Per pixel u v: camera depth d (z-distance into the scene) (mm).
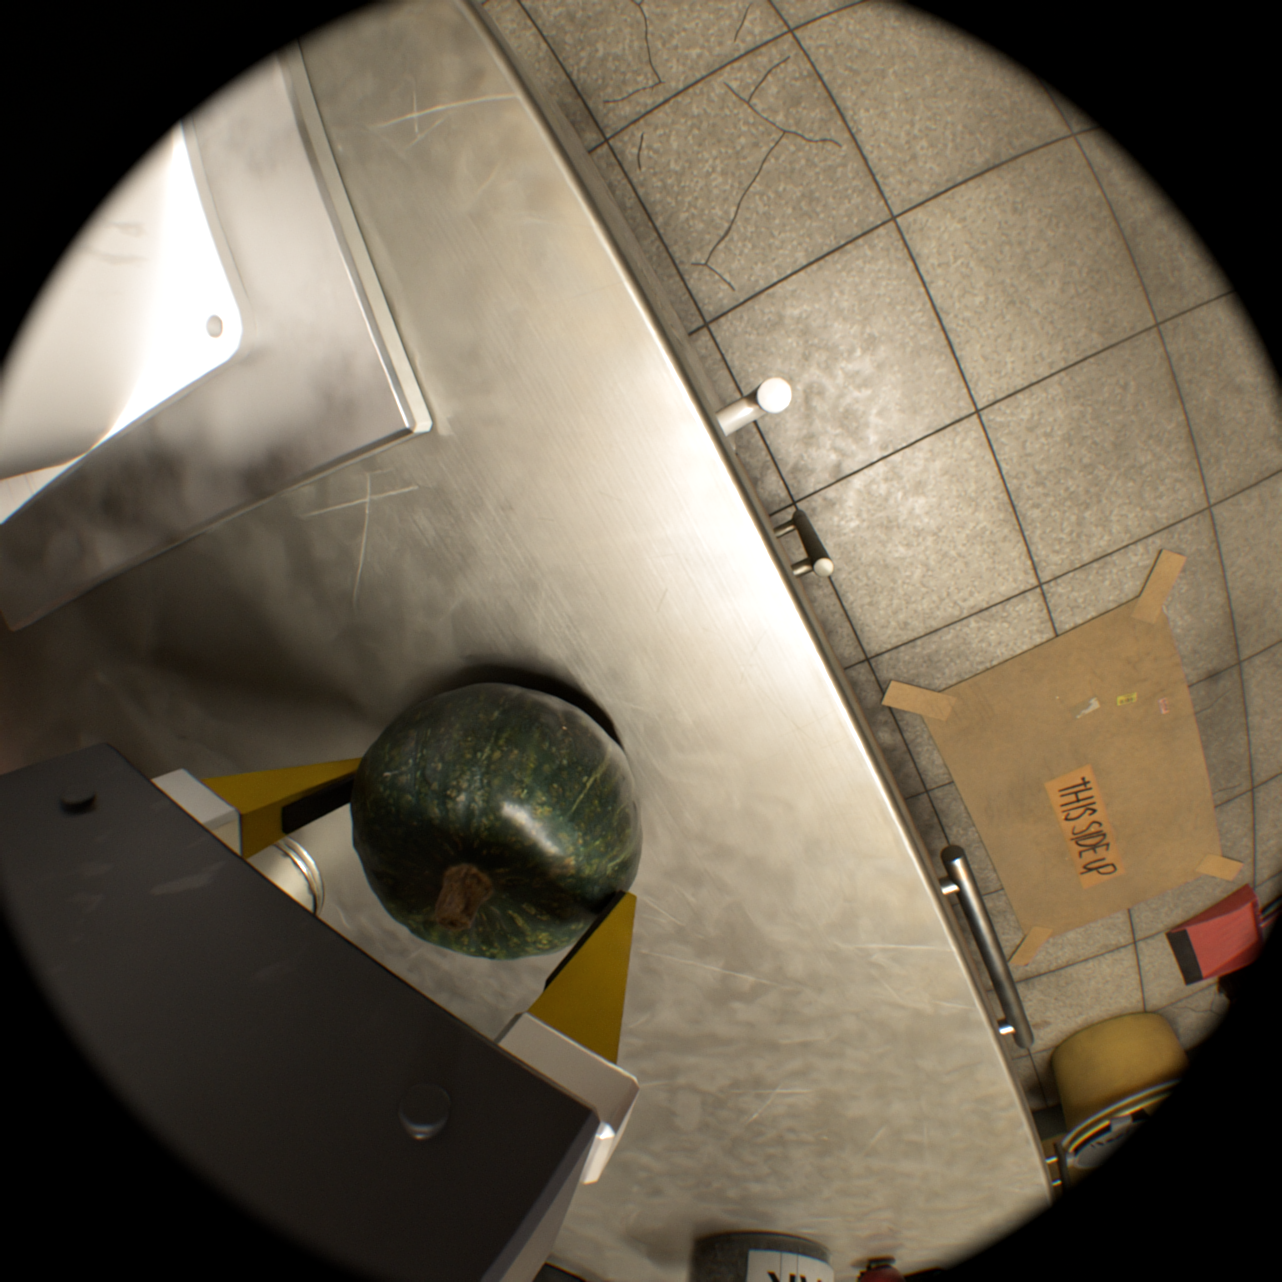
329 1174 55
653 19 717
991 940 298
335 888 210
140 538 154
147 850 89
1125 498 857
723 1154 239
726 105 753
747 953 189
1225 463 805
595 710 164
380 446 135
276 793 135
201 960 75
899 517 930
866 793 160
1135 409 808
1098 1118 1073
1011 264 770
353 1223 51
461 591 156
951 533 926
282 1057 66
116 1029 61
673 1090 225
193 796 123
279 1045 68
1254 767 974
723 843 174
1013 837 1108
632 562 146
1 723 217
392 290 130
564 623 155
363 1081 67
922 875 167
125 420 136
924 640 998
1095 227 726
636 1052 218
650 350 127
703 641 151
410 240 126
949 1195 234
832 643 1026
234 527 160
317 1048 69
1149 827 1053
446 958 214
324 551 159
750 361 881
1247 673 916
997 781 1069
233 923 82
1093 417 824
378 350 126
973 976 182
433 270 127
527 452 140
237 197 116
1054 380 816
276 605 168
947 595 963
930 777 1092
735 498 136
